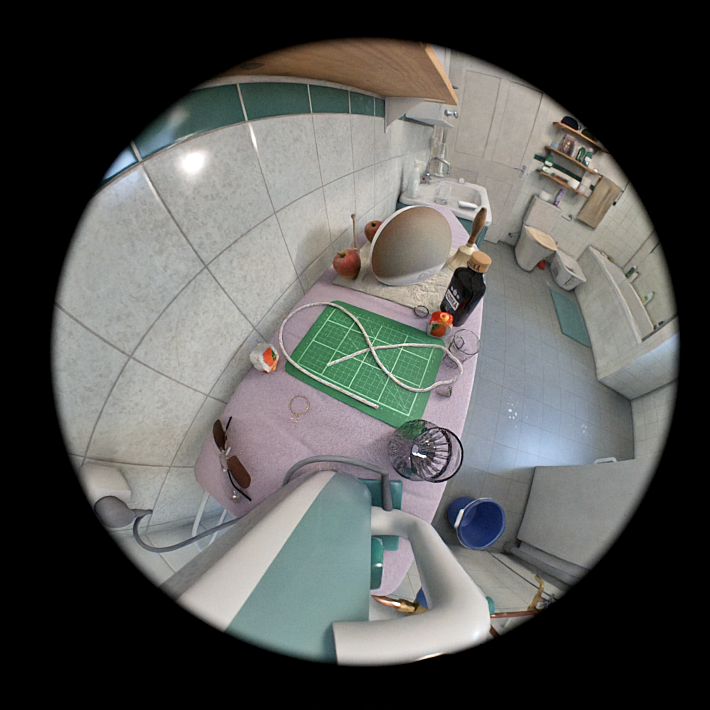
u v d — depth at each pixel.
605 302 1.125
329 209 0.378
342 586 0.052
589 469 0.483
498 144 1.079
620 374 0.877
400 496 0.207
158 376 0.171
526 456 0.910
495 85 0.560
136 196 0.077
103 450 0.094
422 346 0.312
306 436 0.255
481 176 1.453
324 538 0.081
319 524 0.093
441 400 0.275
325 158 0.280
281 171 0.220
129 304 0.116
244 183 0.181
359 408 0.271
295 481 0.144
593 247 1.342
